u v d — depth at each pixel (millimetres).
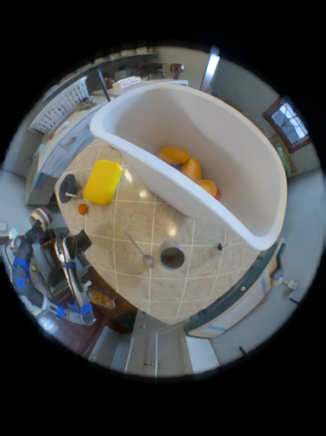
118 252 369
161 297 359
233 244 375
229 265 370
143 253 368
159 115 150
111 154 391
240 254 373
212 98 75
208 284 364
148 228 376
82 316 115
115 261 367
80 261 890
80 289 199
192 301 358
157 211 379
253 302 328
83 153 391
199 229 378
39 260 351
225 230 378
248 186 158
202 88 390
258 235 76
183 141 217
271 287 336
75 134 326
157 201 381
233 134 115
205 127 142
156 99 106
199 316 738
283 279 244
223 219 61
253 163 128
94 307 1101
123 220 376
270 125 513
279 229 63
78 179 383
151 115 142
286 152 542
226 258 372
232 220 65
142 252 368
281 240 369
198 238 376
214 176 260
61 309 74
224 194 247
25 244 69
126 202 380
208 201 64
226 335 253
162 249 283
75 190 369
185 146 230
